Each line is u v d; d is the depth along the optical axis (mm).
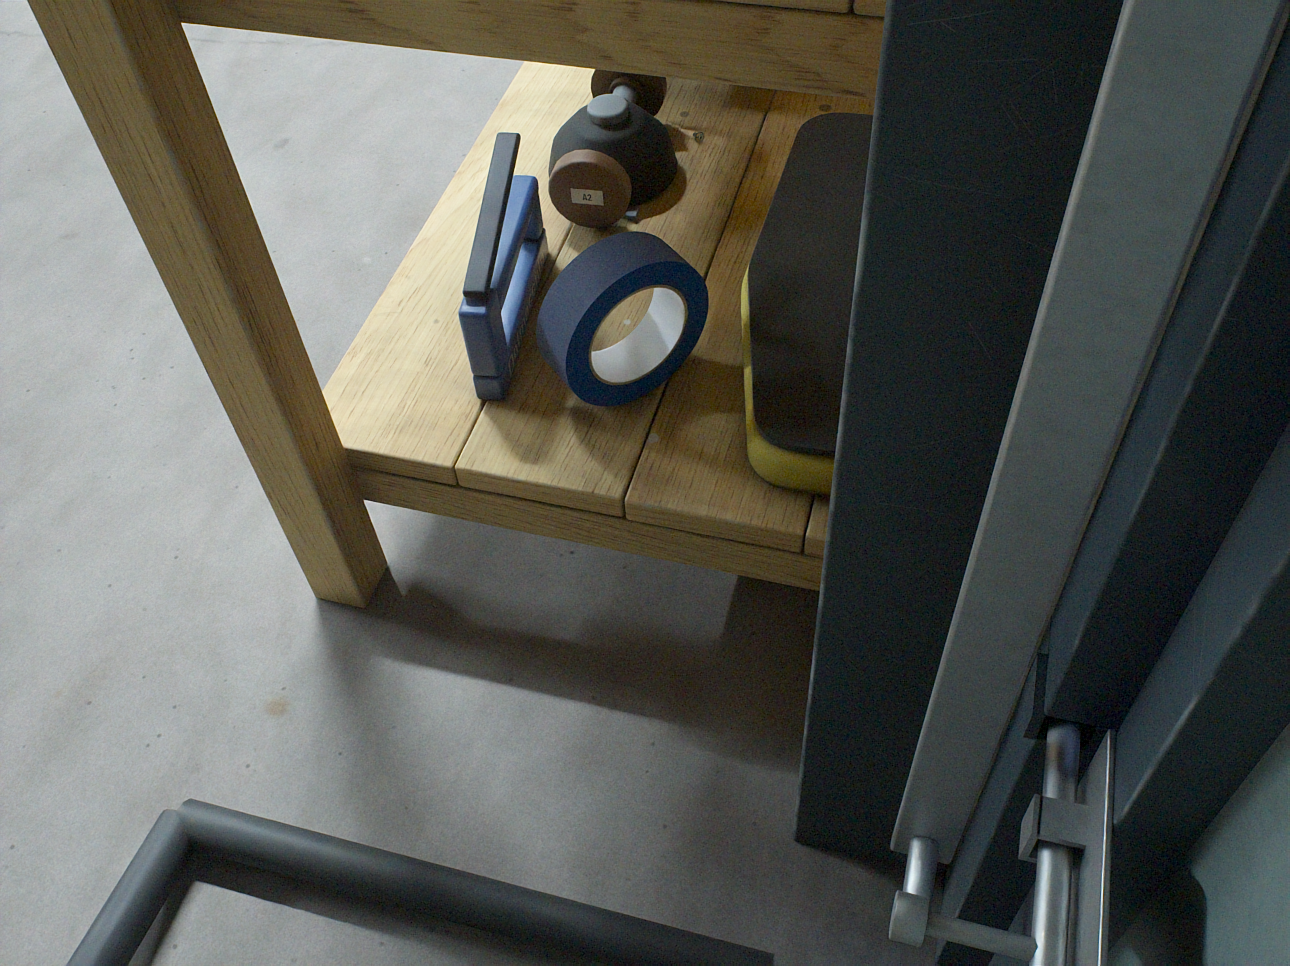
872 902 754
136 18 550
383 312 920
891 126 355
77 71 565
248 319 685
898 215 379
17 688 886
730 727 836
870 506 494
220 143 629
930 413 443
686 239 957
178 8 577
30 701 878
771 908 755
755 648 875
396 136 1308
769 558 794
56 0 535
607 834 791
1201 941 409
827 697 624
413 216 1217
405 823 803
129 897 742
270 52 1431
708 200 987
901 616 549
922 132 354
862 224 387
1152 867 433
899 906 435
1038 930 432
